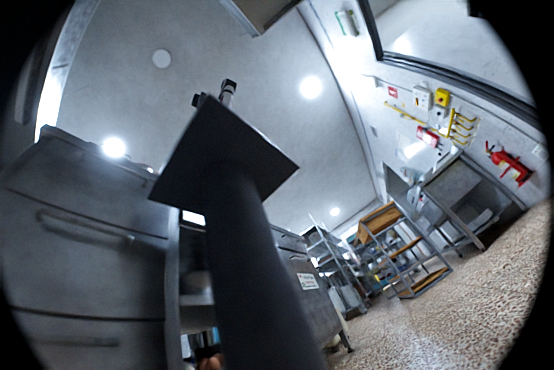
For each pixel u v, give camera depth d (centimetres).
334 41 174.6
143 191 47.8
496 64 59.8
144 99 193.7
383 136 267.7
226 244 25.9
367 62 159.7
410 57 115.2
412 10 139.6
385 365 46.4
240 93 236.4
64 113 152.7
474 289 54.1
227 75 211.4
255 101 253.0
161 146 252.8
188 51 172.4
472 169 115.3
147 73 172.3
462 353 25.9
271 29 180.9
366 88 204.7
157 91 193.5
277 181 53.1
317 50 216.6
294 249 109.6
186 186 43.0
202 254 73.0
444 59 90.0
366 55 151.2
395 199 471.1
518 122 55.0
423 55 104.1
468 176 116.9
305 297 80.4
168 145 256.2
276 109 274.0
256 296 20.4
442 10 108.7
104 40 122.7
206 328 89.5
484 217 101.1
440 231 160.9
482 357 19.5
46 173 25.1
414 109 151.9
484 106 74.1
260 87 238.7
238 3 91.2
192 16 143.7
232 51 189.8
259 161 45.1
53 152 28.3
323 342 68.1
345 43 161.9
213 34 167.1
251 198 34.4
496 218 90.3
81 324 18.3
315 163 403.8
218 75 207.6
